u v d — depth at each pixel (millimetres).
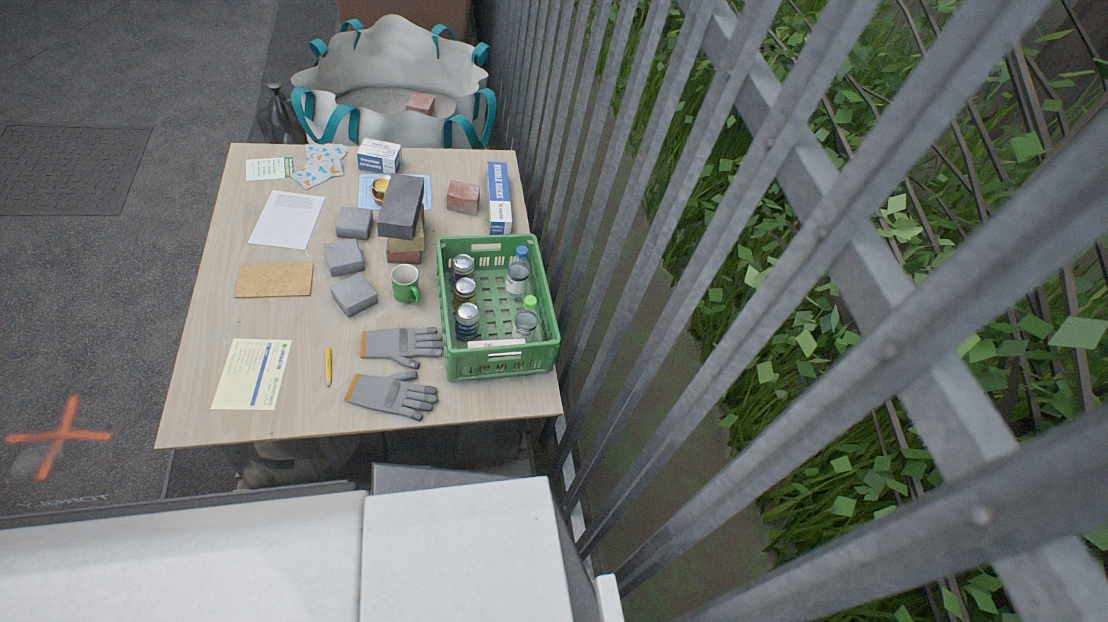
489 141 3449
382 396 1529
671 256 3117
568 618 994
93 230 2582
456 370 1565
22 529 1049
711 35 895
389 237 1721
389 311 1721
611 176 1348
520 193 2129
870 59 4696
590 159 1503
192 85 3281
